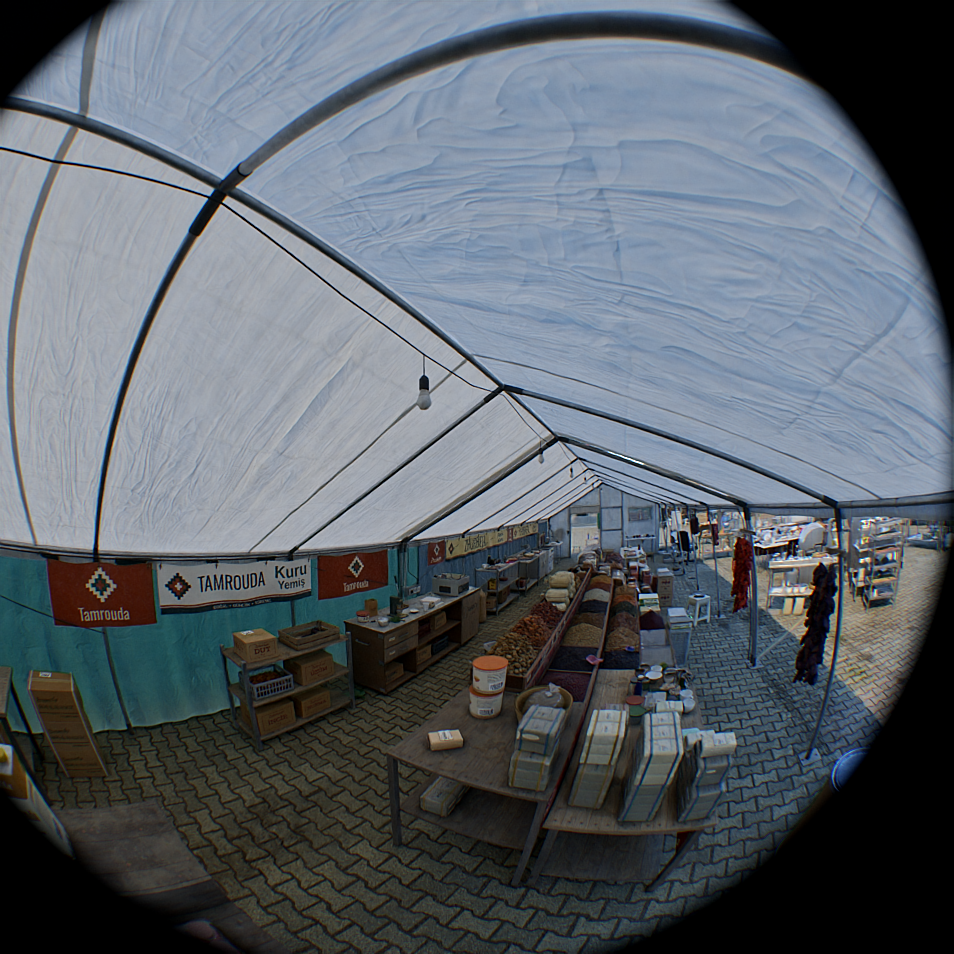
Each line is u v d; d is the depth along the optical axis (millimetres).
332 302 1189
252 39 188
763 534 5362
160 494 1558
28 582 1083
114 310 737
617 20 80
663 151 251
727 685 1866
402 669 3490
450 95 311
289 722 2179
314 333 1265
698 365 676
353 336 1371
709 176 236
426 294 1168
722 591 4699
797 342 363
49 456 923
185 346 1019
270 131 450
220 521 2080
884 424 234
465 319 1264
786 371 444
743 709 1374
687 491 3469
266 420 1507
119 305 737
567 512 12706
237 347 1141
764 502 1995
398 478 2901
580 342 931
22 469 826
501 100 296
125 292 719
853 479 562
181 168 504
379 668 3113
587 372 1213
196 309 933
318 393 1585
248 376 1267
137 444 1235
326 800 1371
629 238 453
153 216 593
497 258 736
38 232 346
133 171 444
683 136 206
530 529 10565
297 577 3257
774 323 375
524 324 1023
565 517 12806
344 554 3971
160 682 1819
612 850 596
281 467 1863
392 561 4736
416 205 641
